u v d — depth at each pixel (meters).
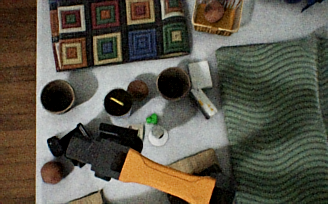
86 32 1.144
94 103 1.120
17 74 1.774
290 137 1.089
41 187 1.056
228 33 1.132
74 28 1.144
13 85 1.761
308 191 1.055
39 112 1.109
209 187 0.602
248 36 1.181
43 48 1.150
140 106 1.121
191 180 0.606
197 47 1.167
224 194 0.655
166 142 1.097
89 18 1.155
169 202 1.059
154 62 1.151
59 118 1.102
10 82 1.764
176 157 1.088
